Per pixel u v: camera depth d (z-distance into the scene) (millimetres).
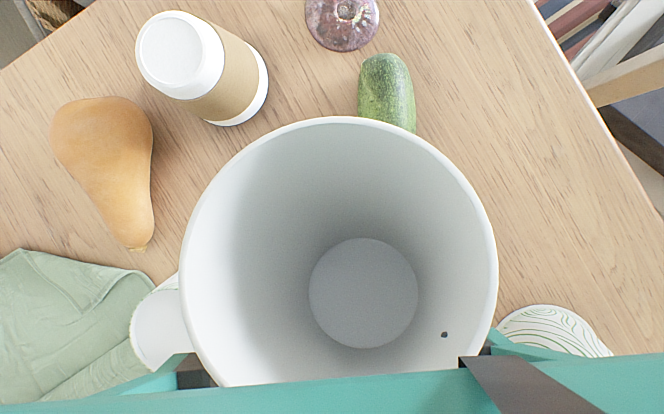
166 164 347
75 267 352
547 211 311
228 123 319
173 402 70
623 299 309
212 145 341
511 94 308
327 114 327
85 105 292
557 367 70
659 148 742
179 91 233
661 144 728
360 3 313
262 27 329
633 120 731
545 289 315
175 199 348
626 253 306
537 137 308
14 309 375
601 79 575
